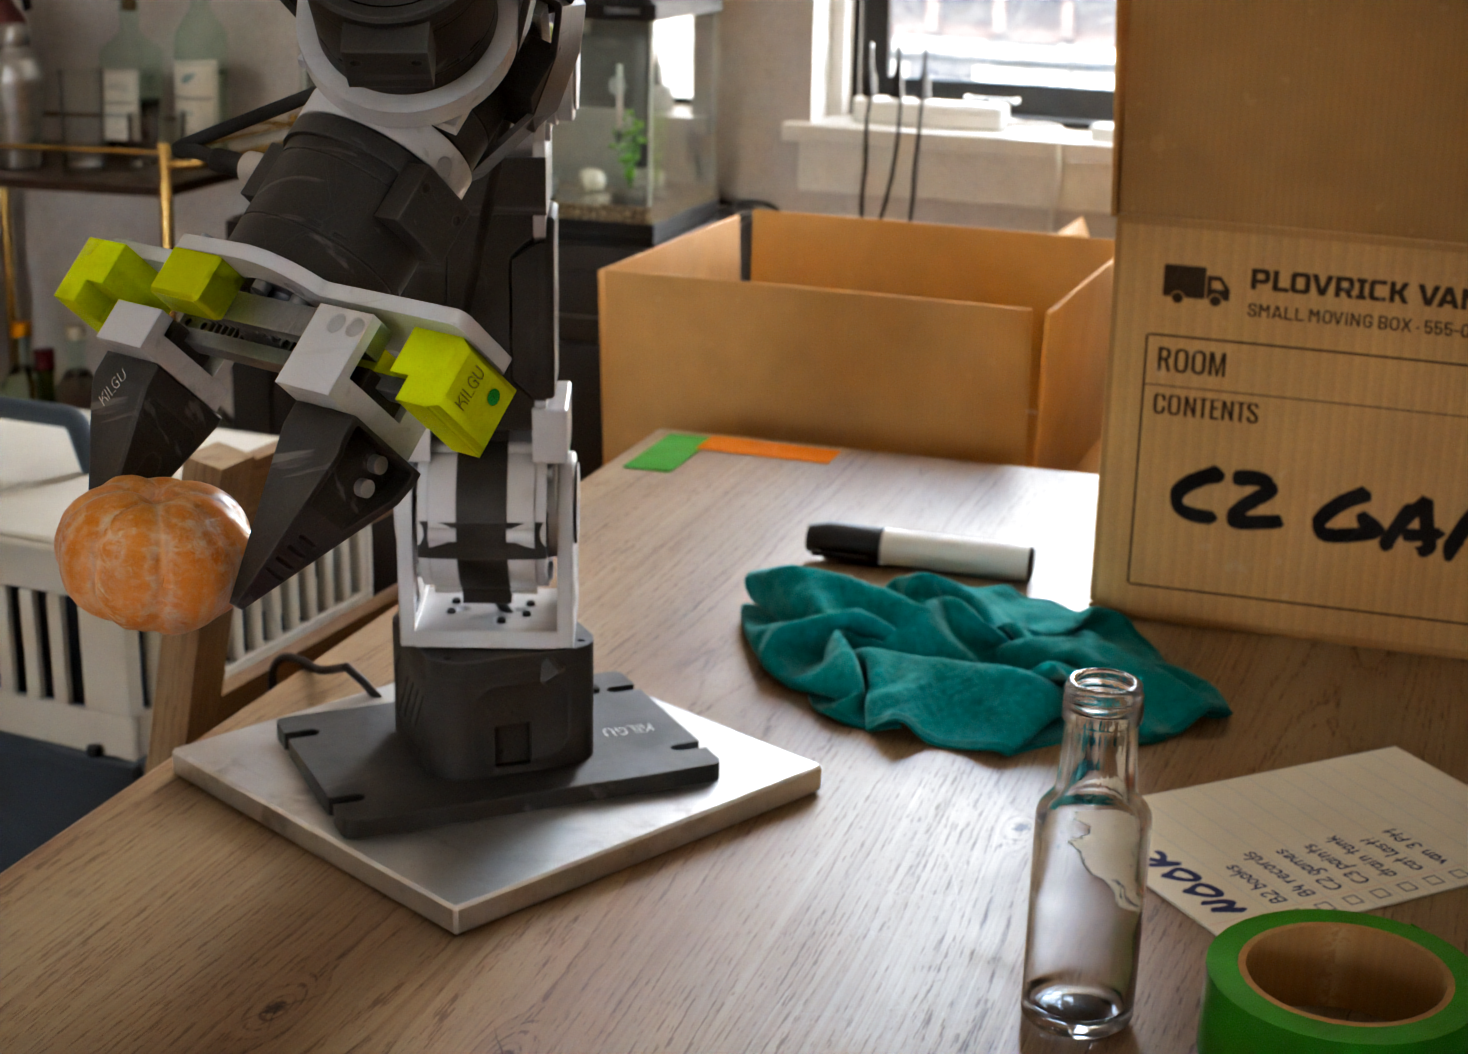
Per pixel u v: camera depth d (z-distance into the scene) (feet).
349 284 2.091
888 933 2.927
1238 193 3.857
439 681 3.161
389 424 2.044
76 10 11.027
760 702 3.725
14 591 6.055
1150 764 3.493
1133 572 4.140
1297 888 3.054
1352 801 3.346
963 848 3.185
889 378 5.607
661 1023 2.686
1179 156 3.872
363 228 2.097
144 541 1.984
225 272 2.108
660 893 3.030
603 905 2.991
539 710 3.224
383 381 2.019
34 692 4.776
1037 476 5.125
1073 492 5.001
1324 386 3.919
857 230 6.740
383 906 2.970
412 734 3.292
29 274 11.586
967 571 4.385
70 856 3.084
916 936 2.919
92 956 2.802
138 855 3.096
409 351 2.005
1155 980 2.806
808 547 4.468
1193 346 3.978
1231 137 3.829
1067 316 5.663
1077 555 4.546
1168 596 4.131
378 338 2.008
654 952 2.864
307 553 2.035
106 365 2.204
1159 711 3.634
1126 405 4.052
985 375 5.510
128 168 10.123
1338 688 3.829
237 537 2.042
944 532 4.684
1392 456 3.913
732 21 9.915
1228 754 3.535
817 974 2.814
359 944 2.863
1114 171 3.955
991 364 5.495
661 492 4.933
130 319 2.172
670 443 5.325
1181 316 3.970
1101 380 6.313
